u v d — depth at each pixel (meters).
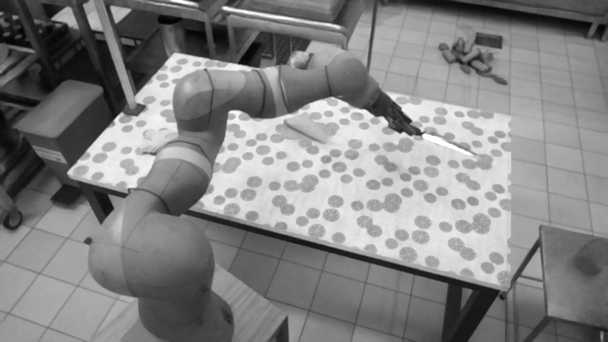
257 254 2.126
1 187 2.062
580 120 2.792
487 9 3.724
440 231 1.306
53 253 2.118
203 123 1.147
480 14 3.666
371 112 1.350
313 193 1.399
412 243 1.278
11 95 2.615
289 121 1.582
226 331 1.161
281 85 1.180
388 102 1.336
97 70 2.244
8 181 2.140
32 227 2.219
